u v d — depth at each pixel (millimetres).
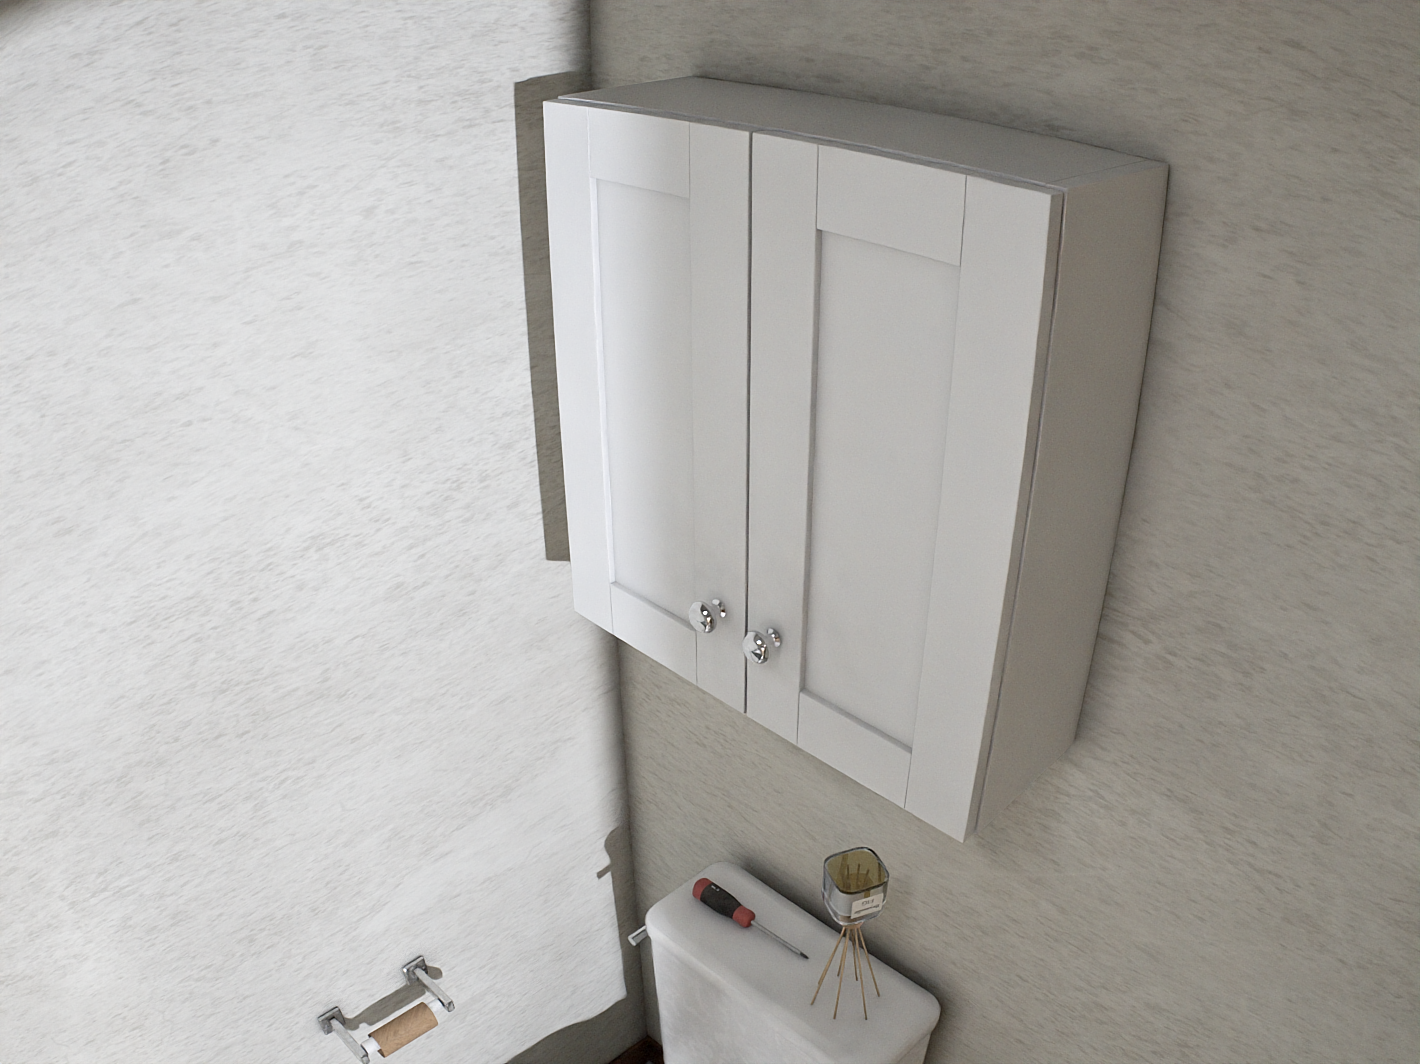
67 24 815
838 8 1033
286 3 992
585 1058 2100
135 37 884
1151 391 965
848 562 1033
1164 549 1014
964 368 854
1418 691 863
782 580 1093
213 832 1297
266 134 1043
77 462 1018
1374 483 838
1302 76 748
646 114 989
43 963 1138
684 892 1630
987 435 863
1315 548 900
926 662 998
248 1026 1434
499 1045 1882
